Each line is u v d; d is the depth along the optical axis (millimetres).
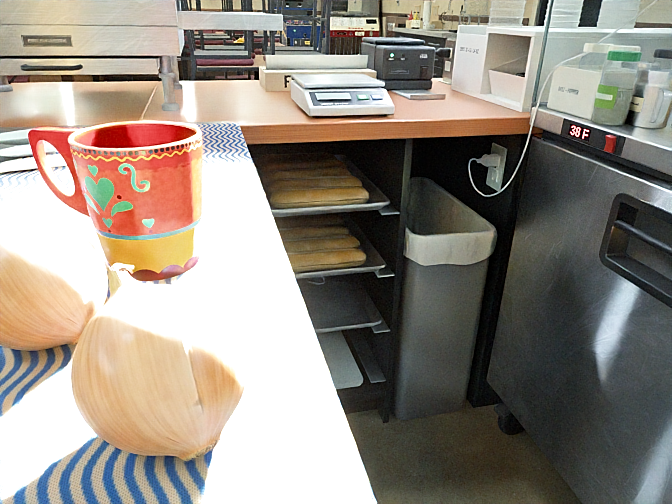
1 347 321
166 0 1024
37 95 1284
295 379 299
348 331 1673
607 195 949
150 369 208
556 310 1124
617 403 970
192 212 396
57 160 674
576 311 1060
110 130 413
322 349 1605
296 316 360
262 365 310
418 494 1302
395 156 1230
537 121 1112
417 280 1325
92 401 212
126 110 1126
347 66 1507
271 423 267
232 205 558
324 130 1056
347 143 1643
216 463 243
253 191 601
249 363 312
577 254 1042
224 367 224
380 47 1437
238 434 260
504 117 1142
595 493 1052
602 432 1016
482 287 1387
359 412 1563
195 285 397
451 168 1593
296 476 237
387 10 8115
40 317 285
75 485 230
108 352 211
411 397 1499
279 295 386
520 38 1333
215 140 825
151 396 208
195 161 383
